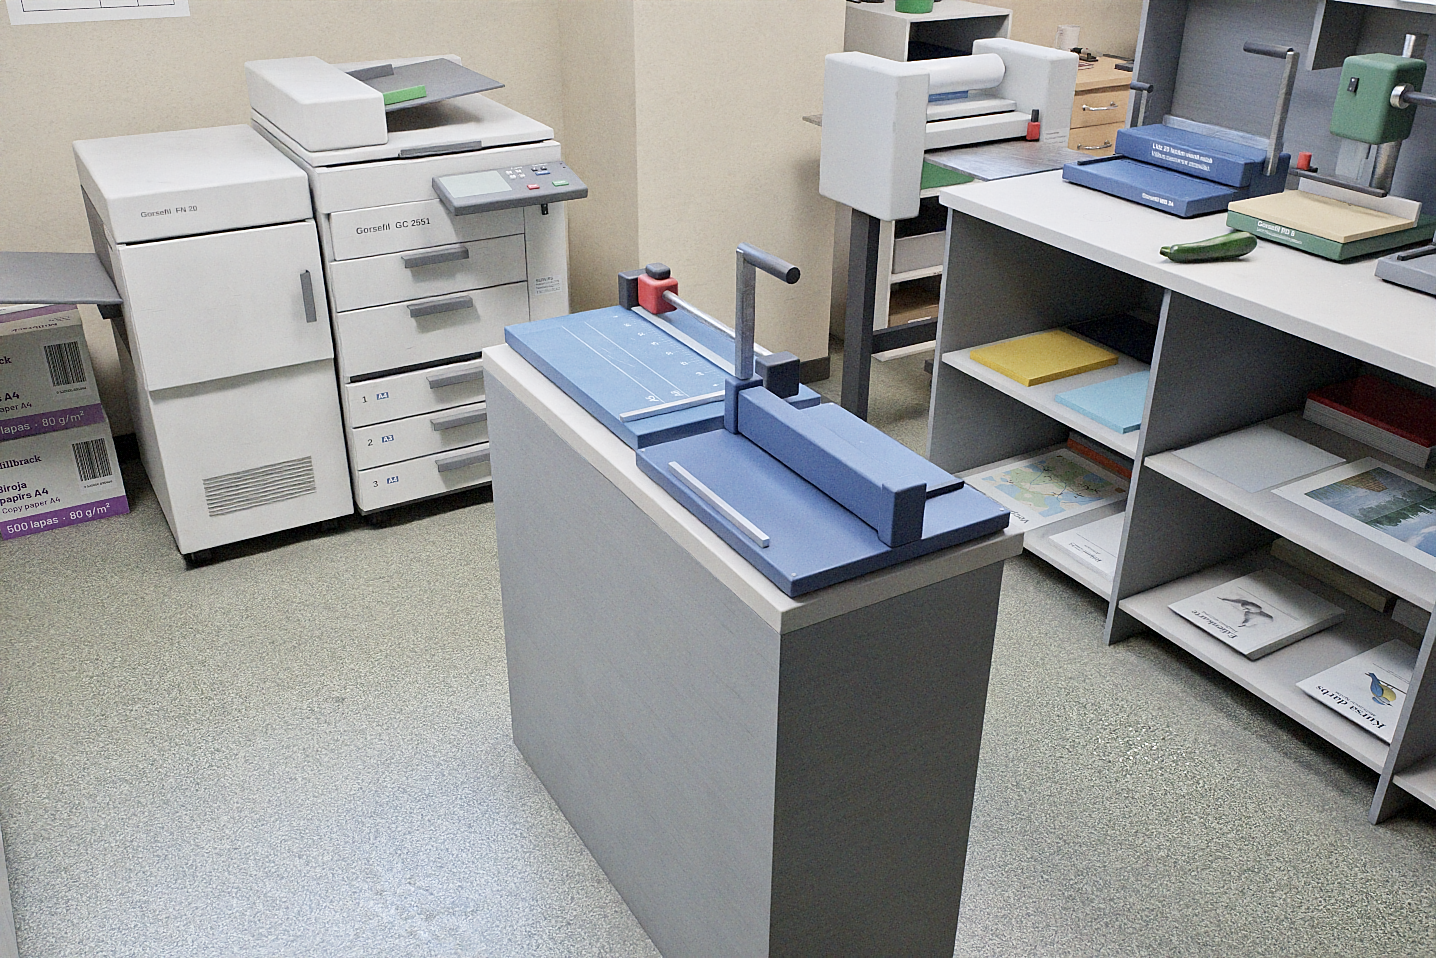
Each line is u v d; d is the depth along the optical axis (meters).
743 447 1.818
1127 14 5.035
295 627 2.980
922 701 1.708
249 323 2.983
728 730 1.703
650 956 2.134
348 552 3.282
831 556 1.554
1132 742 2.638
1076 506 3.283
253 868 2.302
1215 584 2.958
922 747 1.749
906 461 1.783
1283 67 3.006
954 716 1.758
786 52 3.741
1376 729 2.450
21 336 3.149
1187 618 2.785
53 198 3.365
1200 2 3.160
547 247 3.272
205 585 3.137
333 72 3.186
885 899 1.850
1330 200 2.756
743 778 1.697
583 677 2.155
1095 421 2.887
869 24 4.101
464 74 3.320
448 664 2.856
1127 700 2.763
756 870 1.728
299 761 2.561
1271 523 2.486
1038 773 2.550
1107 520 3.190
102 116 3.347
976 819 2.432
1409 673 2.611
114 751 2.583
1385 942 2.175
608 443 1.894
